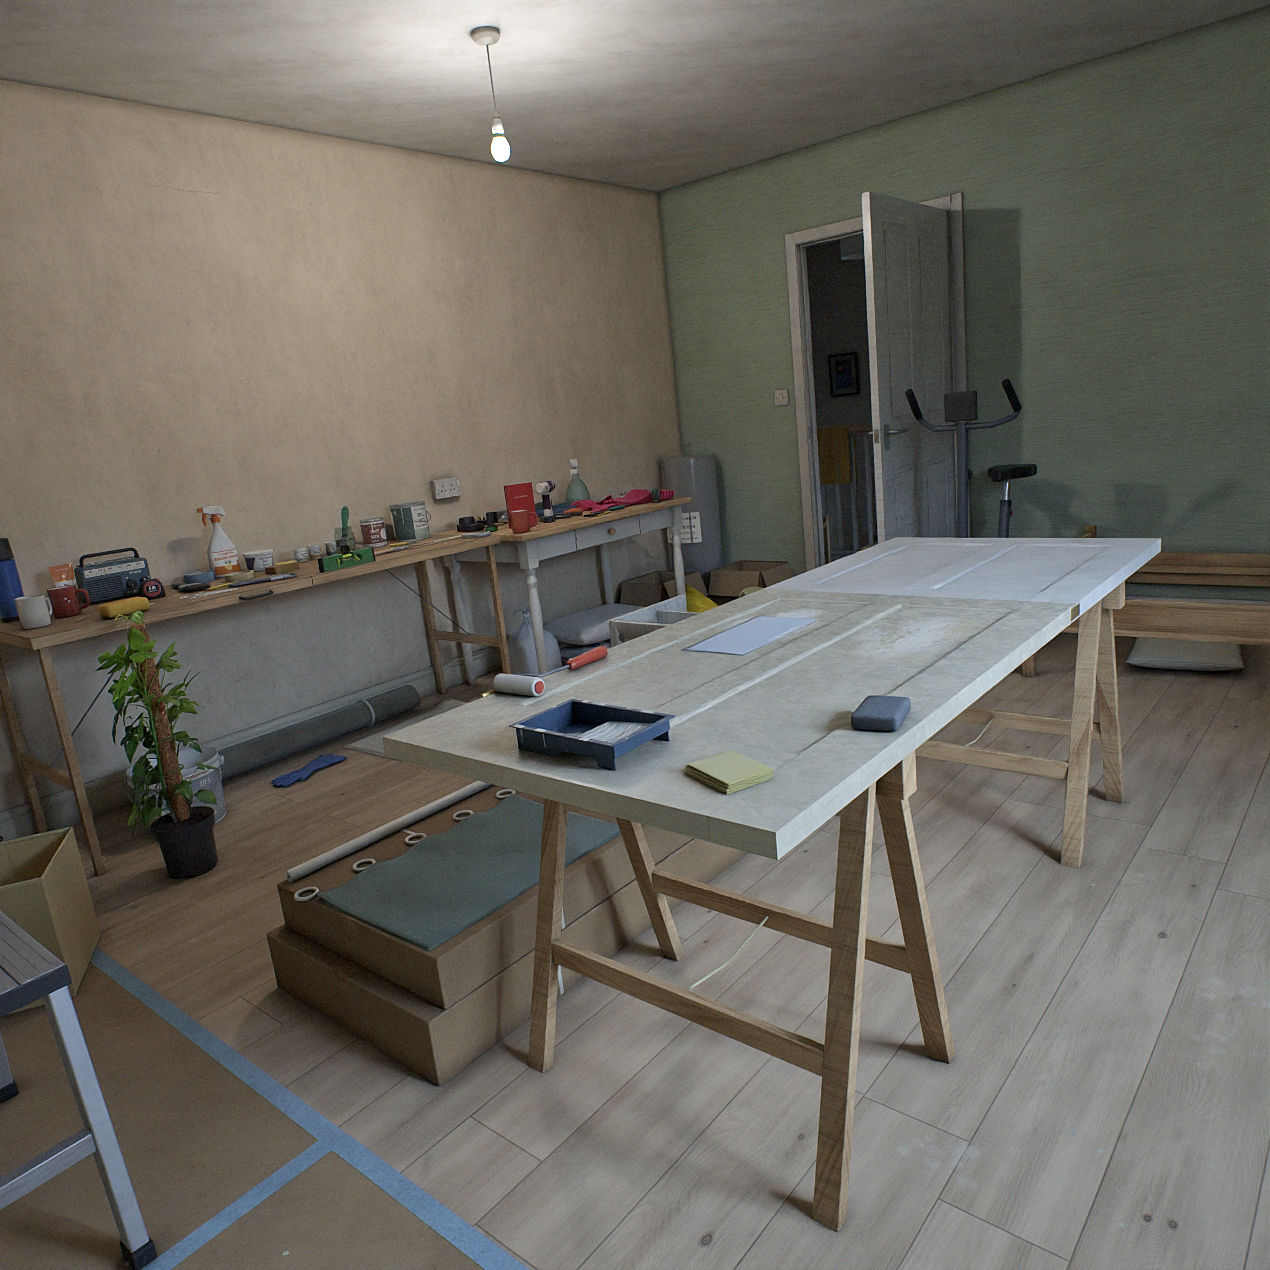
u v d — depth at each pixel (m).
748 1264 1.318
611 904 2.092
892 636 1.829
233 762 3.503
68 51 2.812
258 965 2.226
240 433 3.629
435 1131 1.634
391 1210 1.475
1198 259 3.849
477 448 4.539
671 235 5.455
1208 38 3.656
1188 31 3.691
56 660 3.188
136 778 2.695
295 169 3.730
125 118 3.241
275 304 3.703
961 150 4.332
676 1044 1.791
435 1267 1.366
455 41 3.041
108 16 2.622
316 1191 1.529
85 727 3.272
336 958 1.960
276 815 3.135
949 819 2.587
